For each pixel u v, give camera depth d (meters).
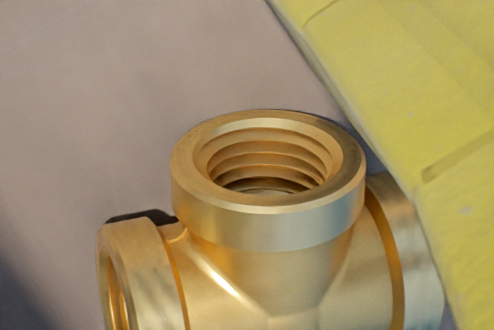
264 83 0.118
